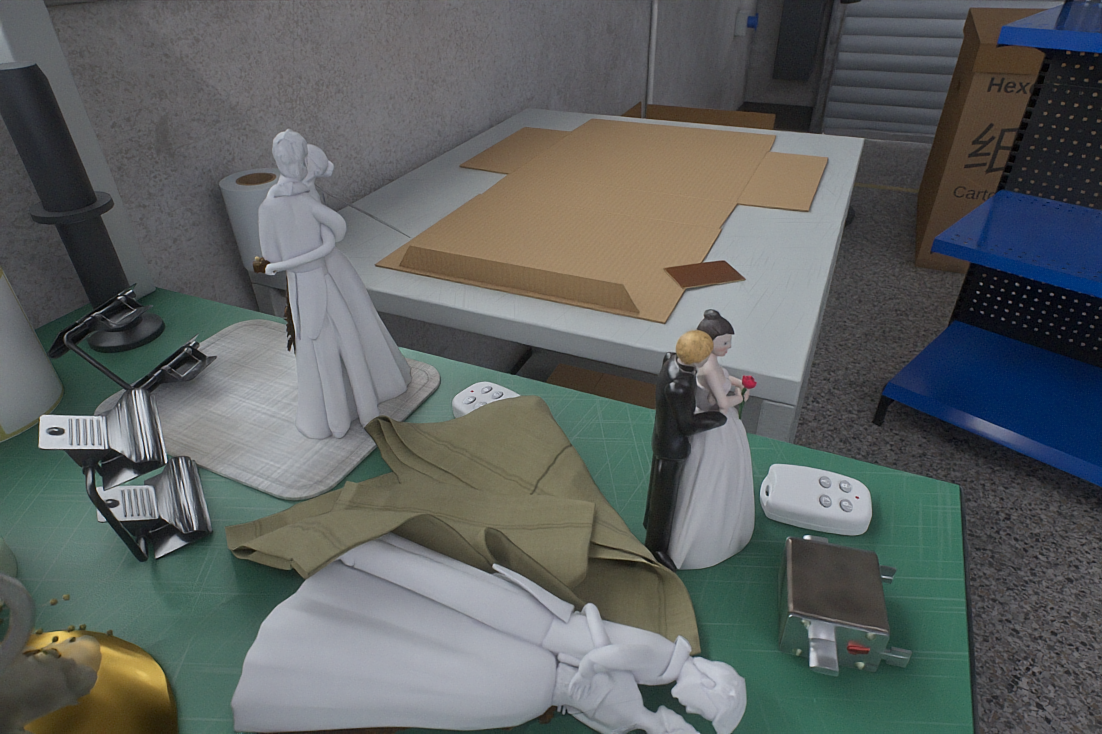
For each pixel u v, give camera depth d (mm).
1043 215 1530
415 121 1154
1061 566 1360
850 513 396
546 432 440
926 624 351
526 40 1444
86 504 436
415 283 788
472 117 1315
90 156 592
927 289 2309
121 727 313
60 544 409
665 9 2253
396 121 1108
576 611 334
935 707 316
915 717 312
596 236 880
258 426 493
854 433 1704
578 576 347
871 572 343
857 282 2362
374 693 284
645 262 814
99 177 602
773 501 406
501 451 437
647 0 2076
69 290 694
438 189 1046
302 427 481
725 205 957
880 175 3242
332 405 463
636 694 291
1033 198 1614
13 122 490
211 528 410
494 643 300
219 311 640
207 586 381
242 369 554
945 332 1818
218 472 455
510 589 318
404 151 1144
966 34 2506
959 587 369
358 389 465
